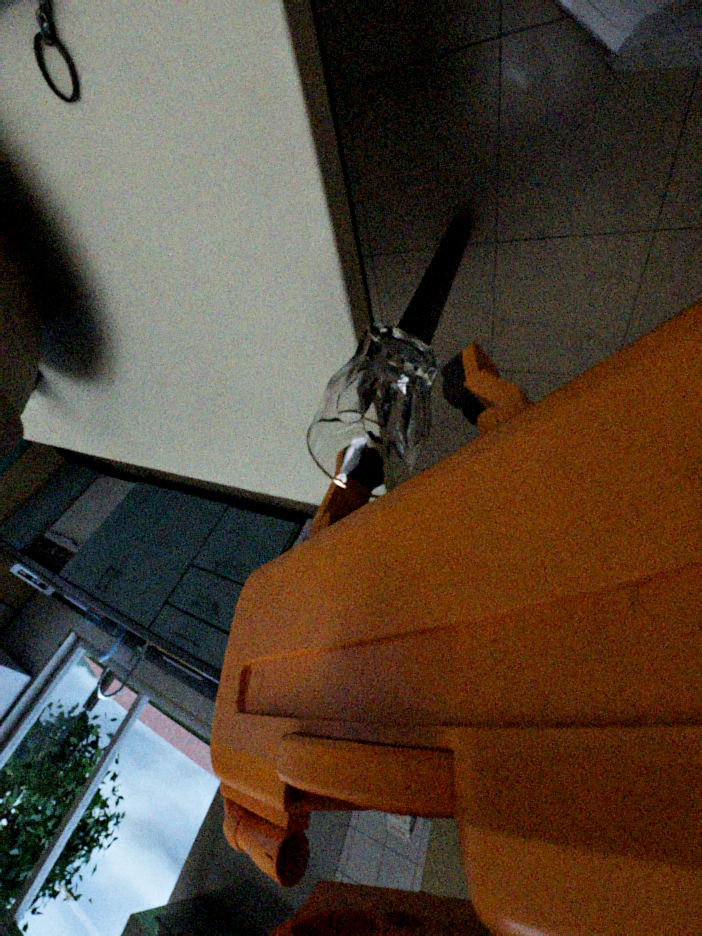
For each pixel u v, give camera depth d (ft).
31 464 8.951
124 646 7.516
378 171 2.492
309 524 6.264
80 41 0.464
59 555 7.259
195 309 0.758
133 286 0.781
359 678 0.258
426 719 0.200
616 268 2.318
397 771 0.167
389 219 2.695
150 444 1.339
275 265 0.612
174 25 0.416
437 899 0.347
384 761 0.171
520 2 1.673
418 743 0.188
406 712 0.213
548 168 2.109
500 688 0.175
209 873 4.638
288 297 0.648
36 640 8.120
